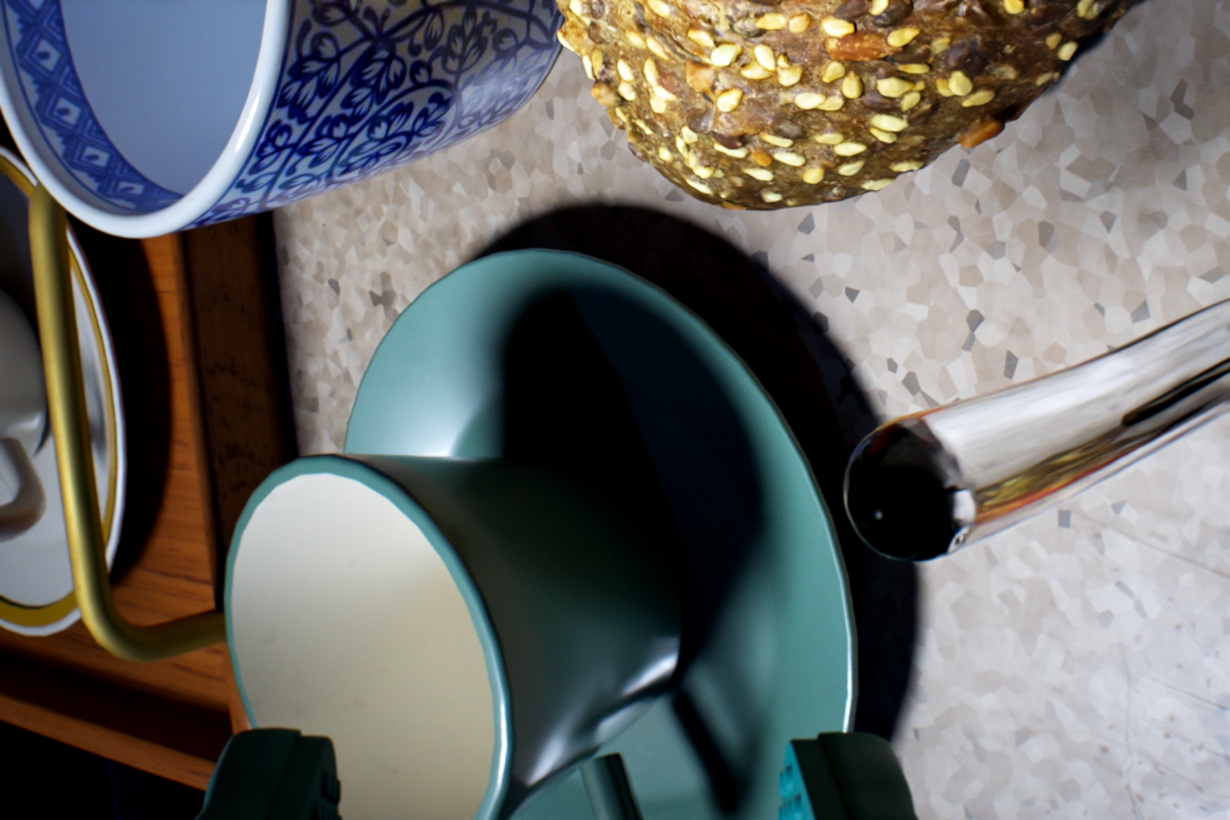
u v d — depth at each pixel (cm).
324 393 36.4
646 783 30.7
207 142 32.0
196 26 33.5
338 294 36.0
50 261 33.3
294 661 29.6
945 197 27.5
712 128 26.1
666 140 27.2
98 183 30.0
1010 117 25.9
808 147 26.0
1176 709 25.3
